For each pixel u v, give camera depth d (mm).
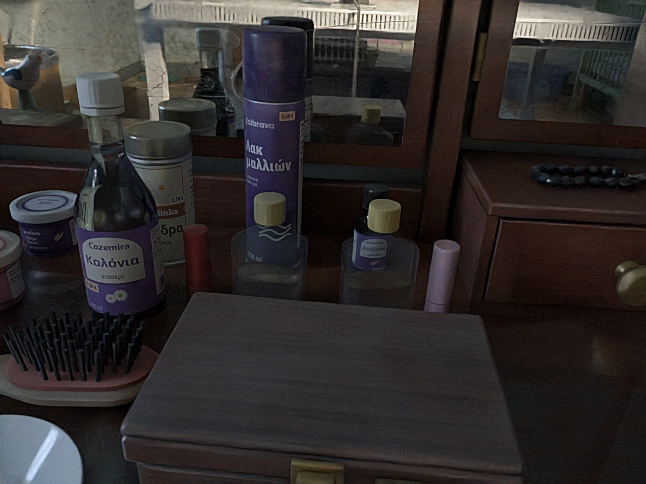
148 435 230
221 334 289
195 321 299
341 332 296
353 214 565
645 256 441
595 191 460
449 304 413
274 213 376
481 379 267
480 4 466
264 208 375
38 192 521
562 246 441
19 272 426
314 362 273
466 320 311
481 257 451
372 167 583
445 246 394
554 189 460
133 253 382
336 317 308
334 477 222
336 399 250
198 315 304
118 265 381
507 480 225
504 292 462
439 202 548
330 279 492
